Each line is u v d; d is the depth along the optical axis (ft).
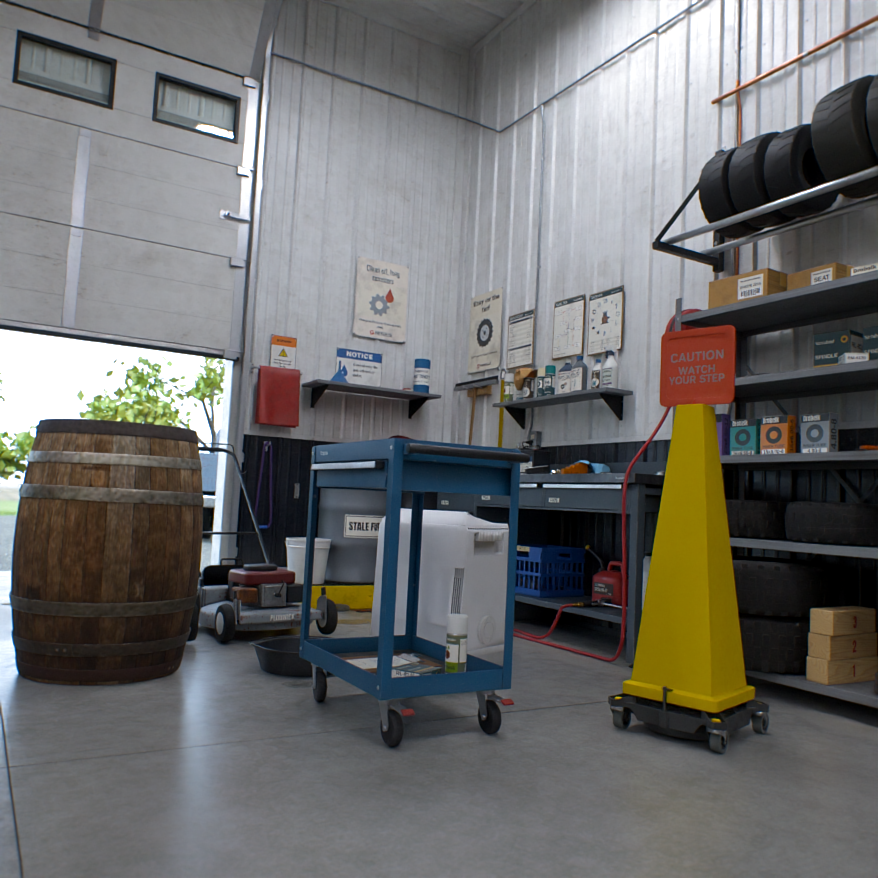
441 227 20.209
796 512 9.947
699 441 8.271
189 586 9.729
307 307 18.263
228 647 11.562
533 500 13.811
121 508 9.008
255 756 6.812
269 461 17.646
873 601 10.471
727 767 7.152
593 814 5.886
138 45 16.377
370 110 19.312
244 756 6.798
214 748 6.971
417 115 19.918
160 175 16.479
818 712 9.391
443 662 8.904
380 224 19.321
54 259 15.388
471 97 20.528
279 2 17.150
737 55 13.141
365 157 19.192
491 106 19.770
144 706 8.205
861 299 10.414
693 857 5.230
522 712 8.717
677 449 8.419
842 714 9.352
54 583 8.837
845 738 8.313
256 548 17.411
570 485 12.852
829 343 10.340
